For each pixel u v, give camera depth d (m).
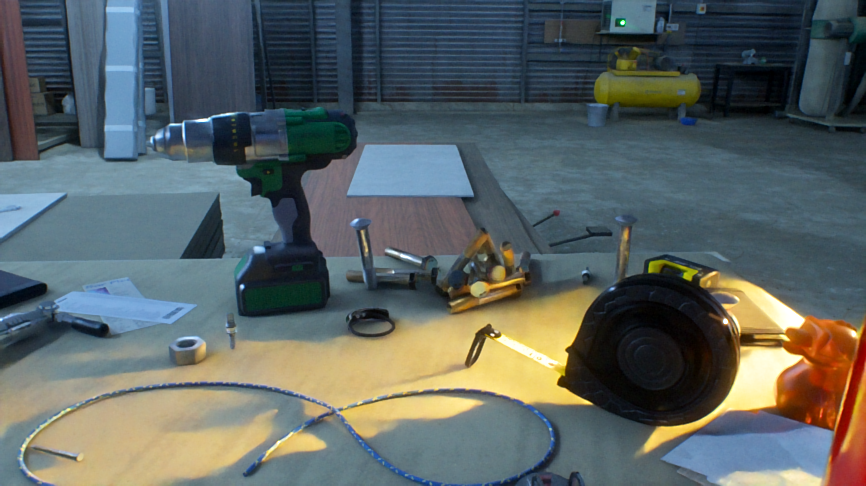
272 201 0.762
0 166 5.935
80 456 0.515
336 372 0.653
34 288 0.820
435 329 0.746
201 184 5.321
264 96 6.941
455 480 0.500
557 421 0.576
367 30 9.411
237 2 6.545
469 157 3.568
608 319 0.557
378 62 9.483
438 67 9.649
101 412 0.581
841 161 6.504
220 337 0.722
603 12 9.342
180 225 2.824
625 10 9.007
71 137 7.177
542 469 0.513
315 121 0.734
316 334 0.732
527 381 0.640
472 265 0.817
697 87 8.791
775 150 7.032
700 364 0.526
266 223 4.311
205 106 6.677
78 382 0.629
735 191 5.263
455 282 0.792
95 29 6.568
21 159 6.184
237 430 0.558
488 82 9.774
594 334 0.570
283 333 0.733
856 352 0.233
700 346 0.522
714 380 0.525
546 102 9.930
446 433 0.558
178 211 3.031
